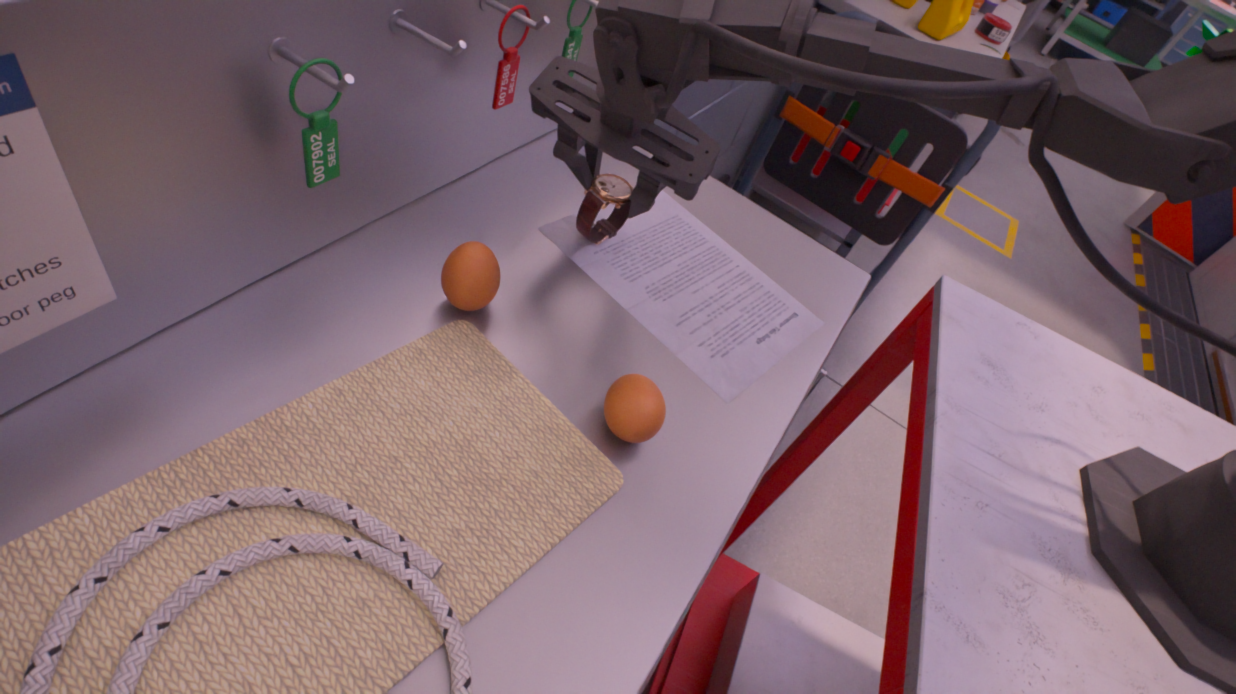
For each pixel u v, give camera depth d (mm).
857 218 1358
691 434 475
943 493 458
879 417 1816
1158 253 3260
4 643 276
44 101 273
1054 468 512
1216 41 315
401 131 486
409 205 549
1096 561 458
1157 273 3093
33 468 329
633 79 389
